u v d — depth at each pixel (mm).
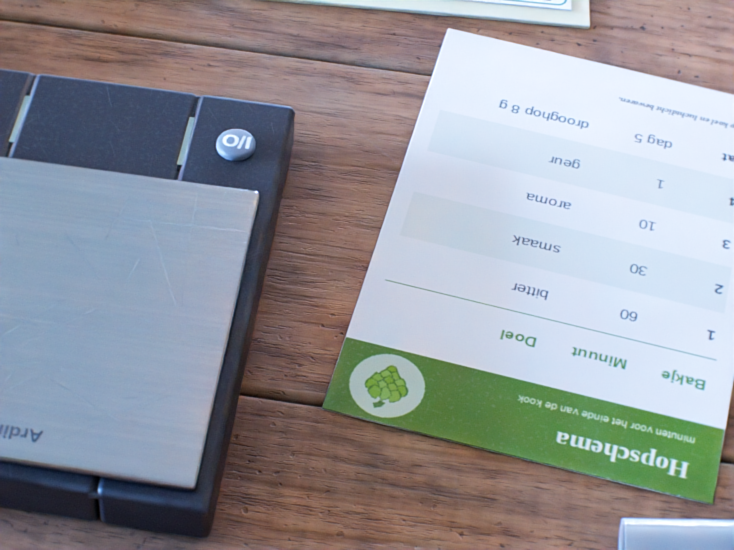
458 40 556
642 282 501
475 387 476
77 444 433
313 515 450
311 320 487
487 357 482
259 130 504
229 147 497
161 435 437
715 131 539
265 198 489
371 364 478
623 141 534
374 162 523
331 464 459
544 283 499
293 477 456
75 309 458
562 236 509
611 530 452
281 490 453
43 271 465
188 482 429
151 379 447
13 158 489
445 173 521
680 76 553
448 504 454
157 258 470
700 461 465
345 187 517
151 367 449
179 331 456
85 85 511
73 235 473
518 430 468
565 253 506
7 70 514
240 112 508
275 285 494
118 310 459
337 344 483
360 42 554
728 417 475
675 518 455
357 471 458
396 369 478
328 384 474
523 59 552
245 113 508
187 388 446
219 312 461
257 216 485
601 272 502
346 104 537
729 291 501
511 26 562
